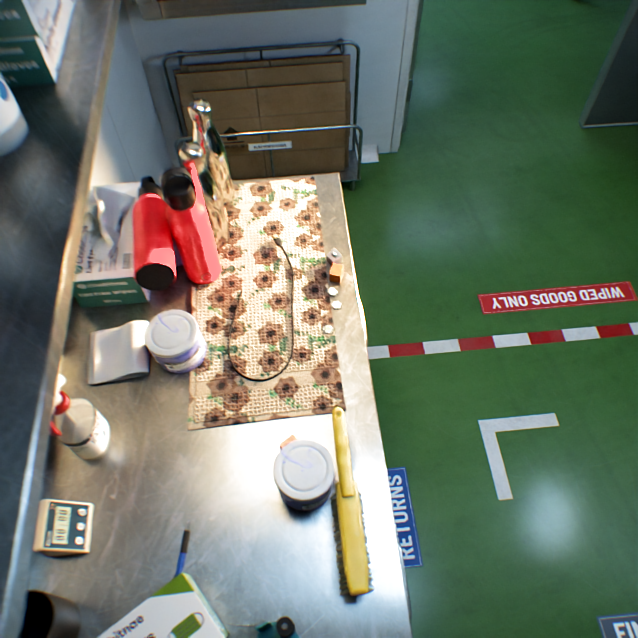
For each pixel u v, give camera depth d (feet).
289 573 2.937
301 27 6.898
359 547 2.813
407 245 7.738
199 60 7.134
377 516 3.081
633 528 5.756
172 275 3.409
